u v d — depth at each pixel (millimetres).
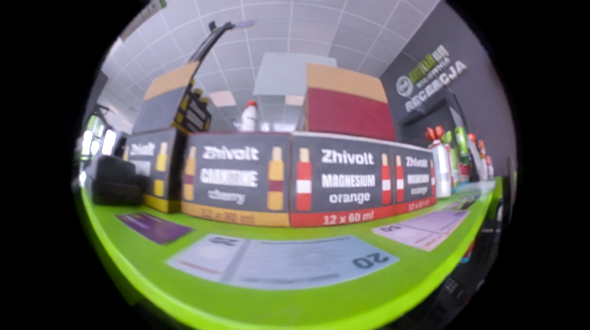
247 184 151
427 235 64
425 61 790
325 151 167
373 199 162
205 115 220
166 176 117
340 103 182
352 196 160
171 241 56
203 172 147
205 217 137
